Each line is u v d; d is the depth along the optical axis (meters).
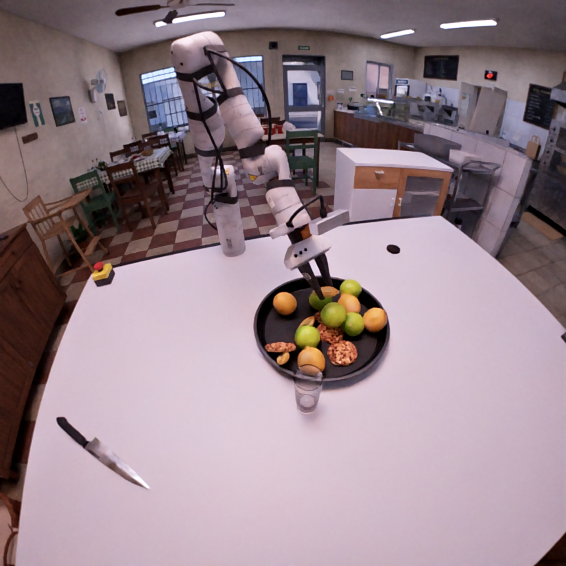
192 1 2.073
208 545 0.301
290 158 3.149
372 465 0.412
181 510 0.348
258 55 4.423
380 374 0.566
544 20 1.151
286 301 0.672
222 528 0.329
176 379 0.570
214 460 0.430
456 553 0.248
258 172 0.533
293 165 2.948
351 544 0.301
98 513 0.309
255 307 0.746
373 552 0.284
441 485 0.358
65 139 2.227
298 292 0.782
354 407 0.510
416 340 0.630
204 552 0.290
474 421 0.444
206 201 3.290
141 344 0.648
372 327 0.617
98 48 2.589
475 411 0.461
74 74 2.122
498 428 0.418
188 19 2.619
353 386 0.548
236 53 4.282
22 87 1.167
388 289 0.782
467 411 0.466
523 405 0.442
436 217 1.169
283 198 0.536
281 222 0.554
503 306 0.695
